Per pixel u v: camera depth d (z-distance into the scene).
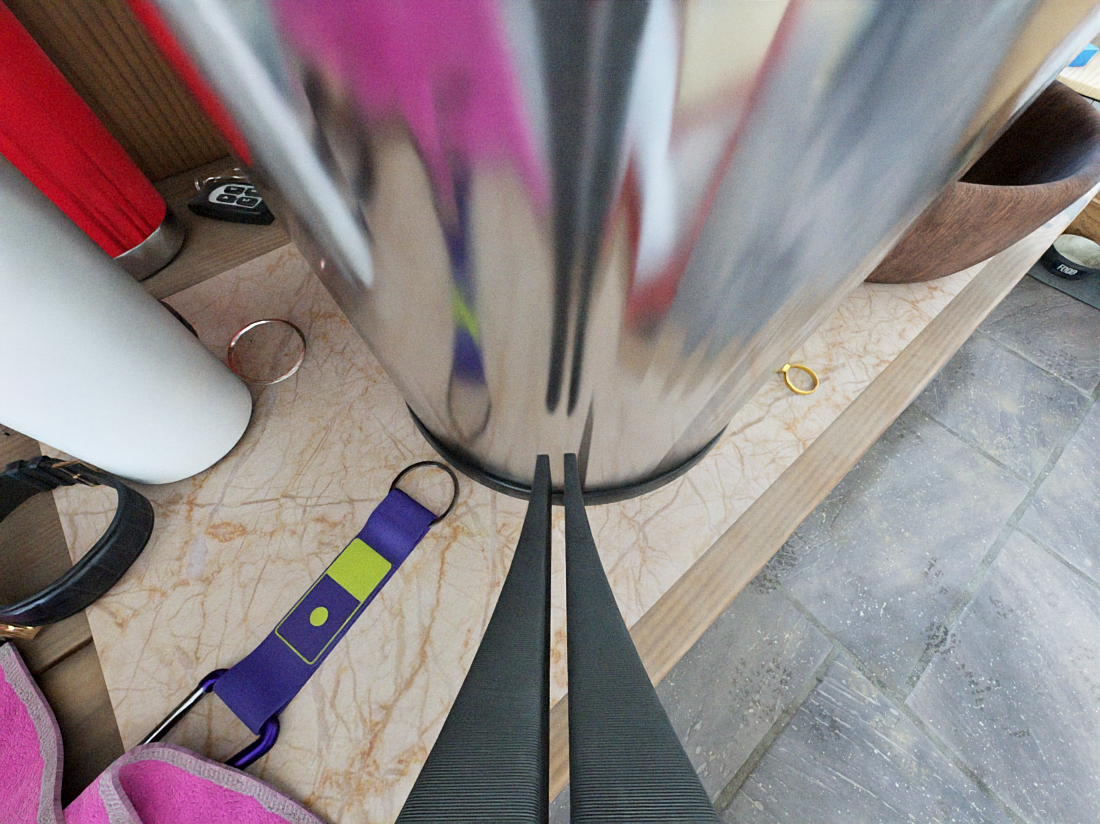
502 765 0.069
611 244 0.068
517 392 0.115
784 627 0.957
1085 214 1.546
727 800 0.812
